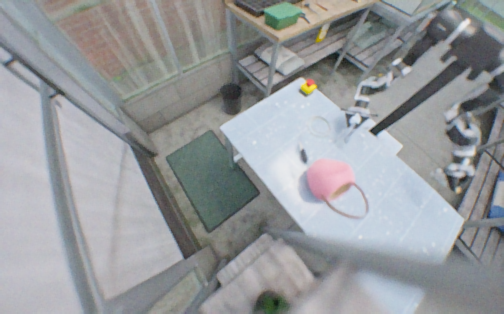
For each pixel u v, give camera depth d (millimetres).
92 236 451
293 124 855
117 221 595
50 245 327
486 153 1264
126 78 2038
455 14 442
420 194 688
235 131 837
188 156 1536
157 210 988
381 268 143
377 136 1016
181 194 1391
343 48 1705
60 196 428
